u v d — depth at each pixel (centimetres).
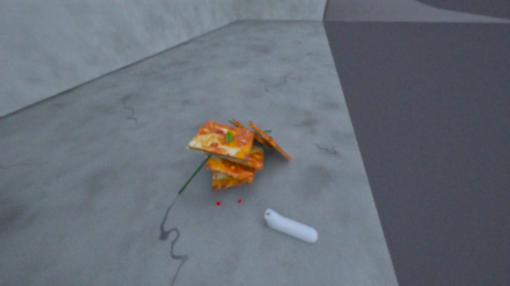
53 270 37.1
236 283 34.8
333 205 47.0
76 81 111.4
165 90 104.8
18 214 46.8
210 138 45.6
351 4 550.9
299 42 193.3
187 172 56.6
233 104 90.1
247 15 348.9
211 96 97.5
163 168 58.1
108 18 123.4
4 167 59.9
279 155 61.6
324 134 70.0
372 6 510.6
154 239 41.4
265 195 49.7
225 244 40.3
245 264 37.2
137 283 35.2
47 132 74.8
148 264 37.6
